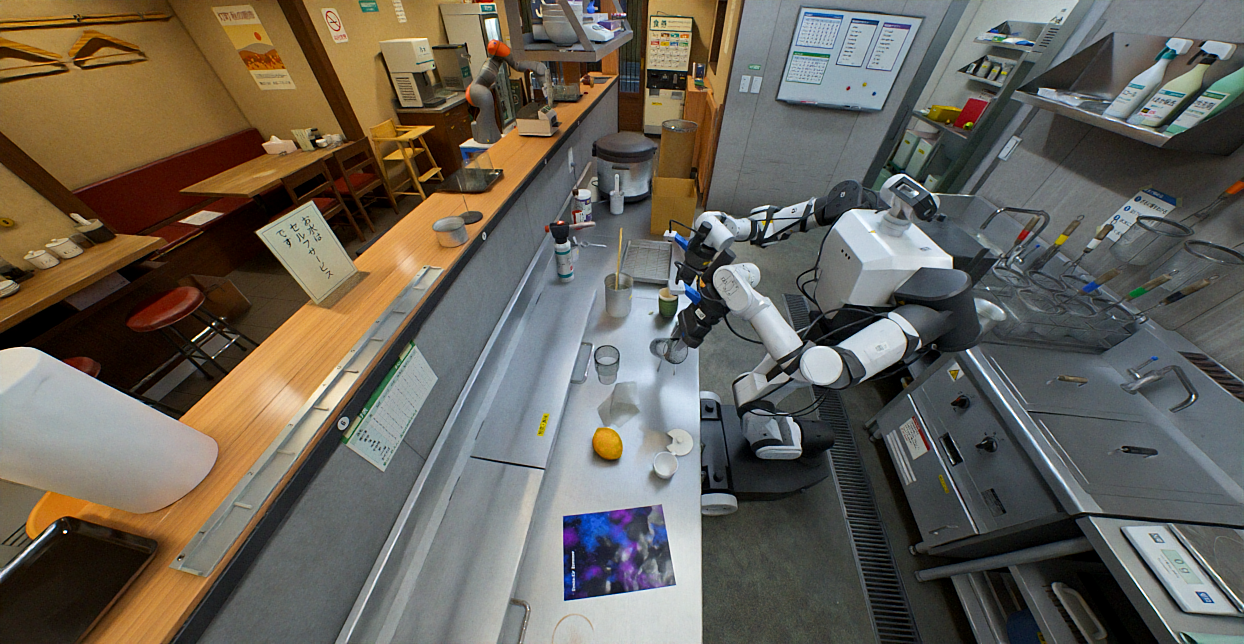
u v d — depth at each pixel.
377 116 3.219
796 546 1.432
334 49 2.669
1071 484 0.853
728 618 1.253
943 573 1.216
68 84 1.954
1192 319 1.039
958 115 3.819
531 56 0.940
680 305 1.341
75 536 0.370
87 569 0.347
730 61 2.663
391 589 0.656
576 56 0.930
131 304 1.685
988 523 1.061
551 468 0.883
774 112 2.808
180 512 0.400
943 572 1.215
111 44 2.107
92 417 0.326
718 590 1.319
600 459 0.904
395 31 3.261
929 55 2.454
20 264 1.325
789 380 1.045
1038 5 3.160
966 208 1.951
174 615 0.328
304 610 0.488
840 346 0.661
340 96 2.785
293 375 0.561
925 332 0.595
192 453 0.420
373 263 0.799
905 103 2.711
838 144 2.914
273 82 2.733
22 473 0.294
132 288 1.572
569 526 0.785
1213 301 0.995
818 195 3.279
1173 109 1.032
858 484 1.634
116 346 1.641
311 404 0.509
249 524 0.397
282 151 2.823
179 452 0.404
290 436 0.476
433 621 0.611
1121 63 1.266
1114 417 1.001
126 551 0.363
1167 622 0.637
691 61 4.762
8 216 1.281
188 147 2.612
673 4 4.305
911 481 1.404
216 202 2.776
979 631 1.093
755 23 2.387
